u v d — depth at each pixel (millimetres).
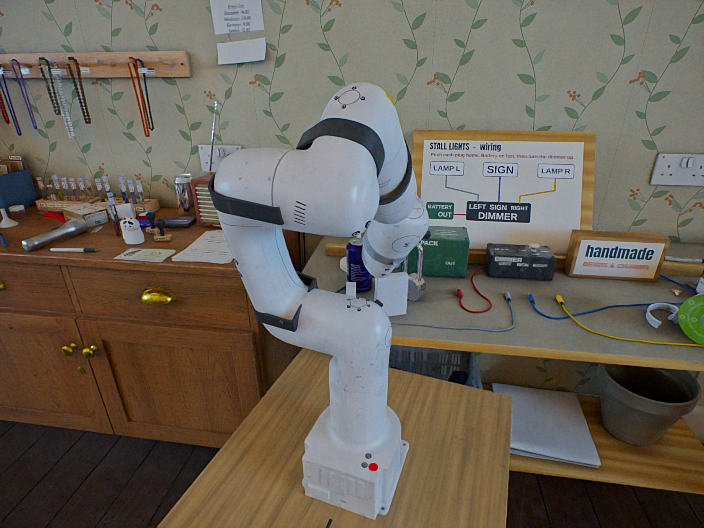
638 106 1106
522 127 1172
